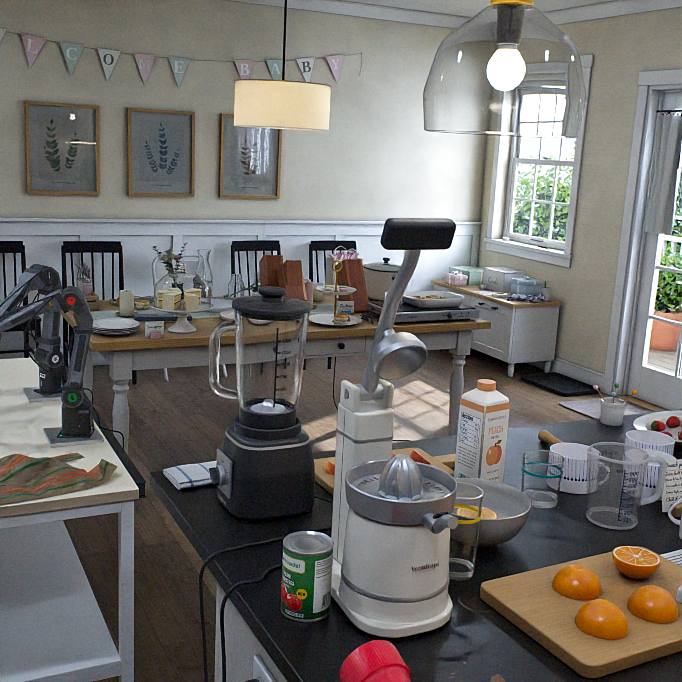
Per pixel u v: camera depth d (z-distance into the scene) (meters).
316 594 1.289
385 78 6.710
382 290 4.888
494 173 7.136
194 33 6.005
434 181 7.097
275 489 1.613
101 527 3.667
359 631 1.279
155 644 2.851
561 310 6.521
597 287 6.172
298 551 1.283
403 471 1.282
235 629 1.480
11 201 5.718
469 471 1.768
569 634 1.259
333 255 6.453
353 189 6.790
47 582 2.748
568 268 6.429
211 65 6.102
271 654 1.248
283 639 1.248
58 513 2.202
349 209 6.812
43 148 5.725
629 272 5.895
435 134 7.008
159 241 6.200
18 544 2.987
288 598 1.296
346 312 4.491
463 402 1.764
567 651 1.218
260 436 1.611
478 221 7.369
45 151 5.734
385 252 7.031
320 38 6.411
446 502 1.256
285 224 6.584
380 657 1.076
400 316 4.322
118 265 6.108
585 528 1.672
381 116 6.763
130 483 2.305
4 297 5.712
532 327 6.408
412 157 6.960
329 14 6.403
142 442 4.693
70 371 2.560
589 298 6.249
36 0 5.533
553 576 1.428
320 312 4.534
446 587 1.306
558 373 6.512
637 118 5.739
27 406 2.895
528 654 1.244
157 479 1.799
